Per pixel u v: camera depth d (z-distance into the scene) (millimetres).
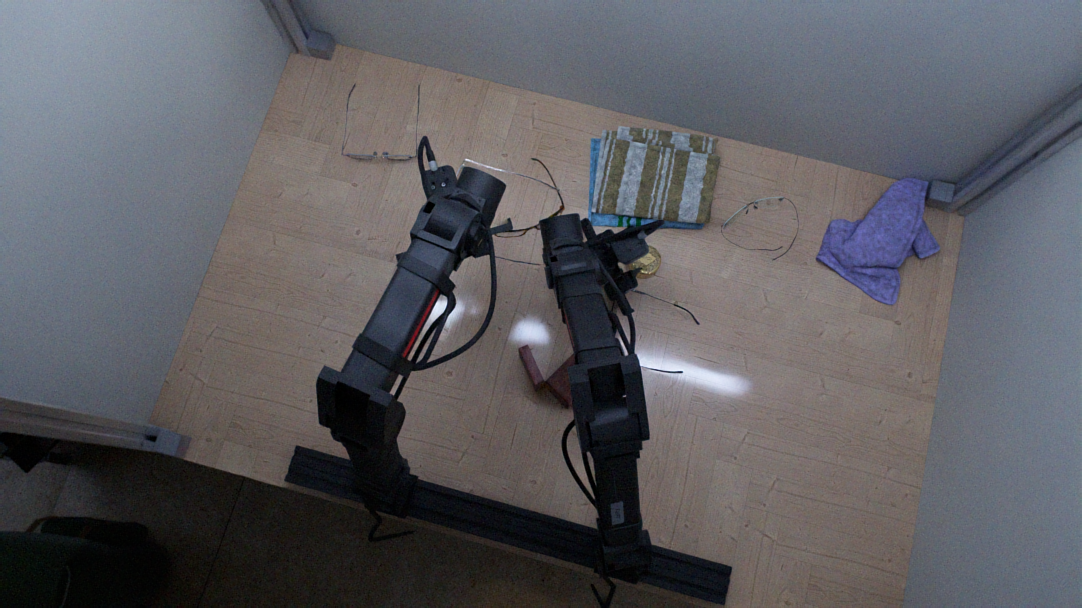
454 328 1375
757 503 1303
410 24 1367
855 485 1308
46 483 2107
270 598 2035
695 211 1372
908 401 1339
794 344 1363
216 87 1282
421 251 935
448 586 2037
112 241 1121
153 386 1328
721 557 1284
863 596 1268
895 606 1265
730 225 1413
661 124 1459
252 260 1407
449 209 952
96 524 1834
